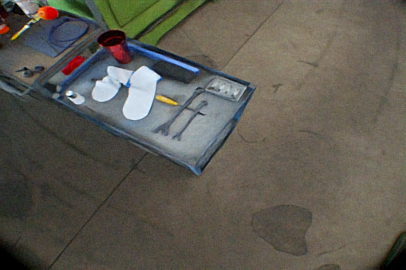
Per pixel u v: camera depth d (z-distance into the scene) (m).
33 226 1.250
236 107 0.697
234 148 1.466
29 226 1.249
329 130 1.516
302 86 1.666
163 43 1.849
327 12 2.033
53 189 1.353
